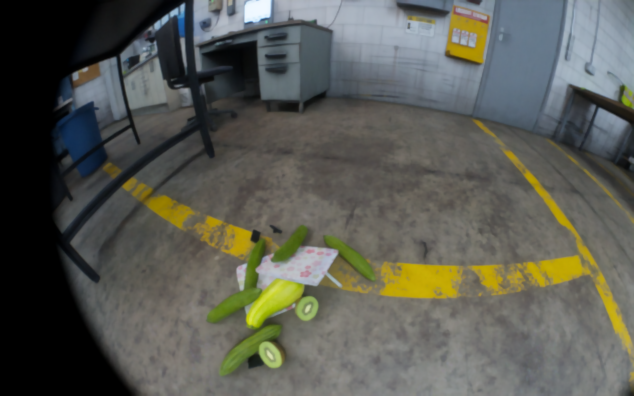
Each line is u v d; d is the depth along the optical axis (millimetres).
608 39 1006
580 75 1431
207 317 229
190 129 607
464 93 1855
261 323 269
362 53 1727
